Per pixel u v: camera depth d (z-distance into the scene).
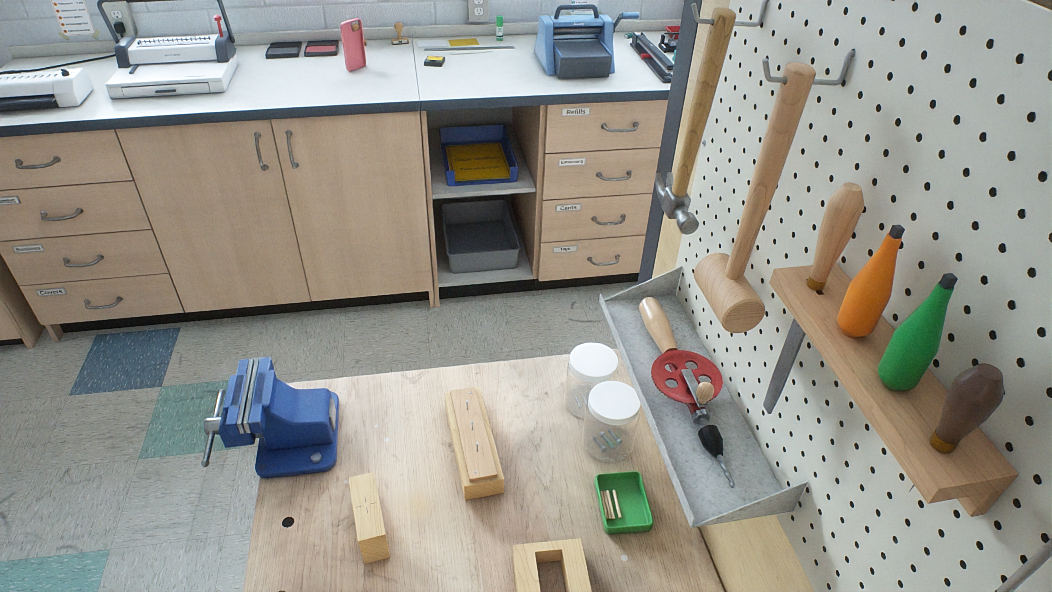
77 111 1.890
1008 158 0.392
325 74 2.137
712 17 0.645
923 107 0.456
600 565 0.964
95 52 2.260
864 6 0.505
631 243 2.511
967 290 0.433
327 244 2.280
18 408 2.116
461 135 2.566
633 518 1.022
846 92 0.538
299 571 0.942
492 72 2.182
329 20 2.375
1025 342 0.392
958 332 0.444
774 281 0.565
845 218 0.489
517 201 2.773
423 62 2.239
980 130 0.410
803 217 0.617
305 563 0.952
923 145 0.460
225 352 2.348
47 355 2.308
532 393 1.222
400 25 2.333
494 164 2.443
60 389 2.186
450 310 2.560
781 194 0.651
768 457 0.724
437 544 0.983
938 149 0.446
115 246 2.140
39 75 1.906
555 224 2.395
